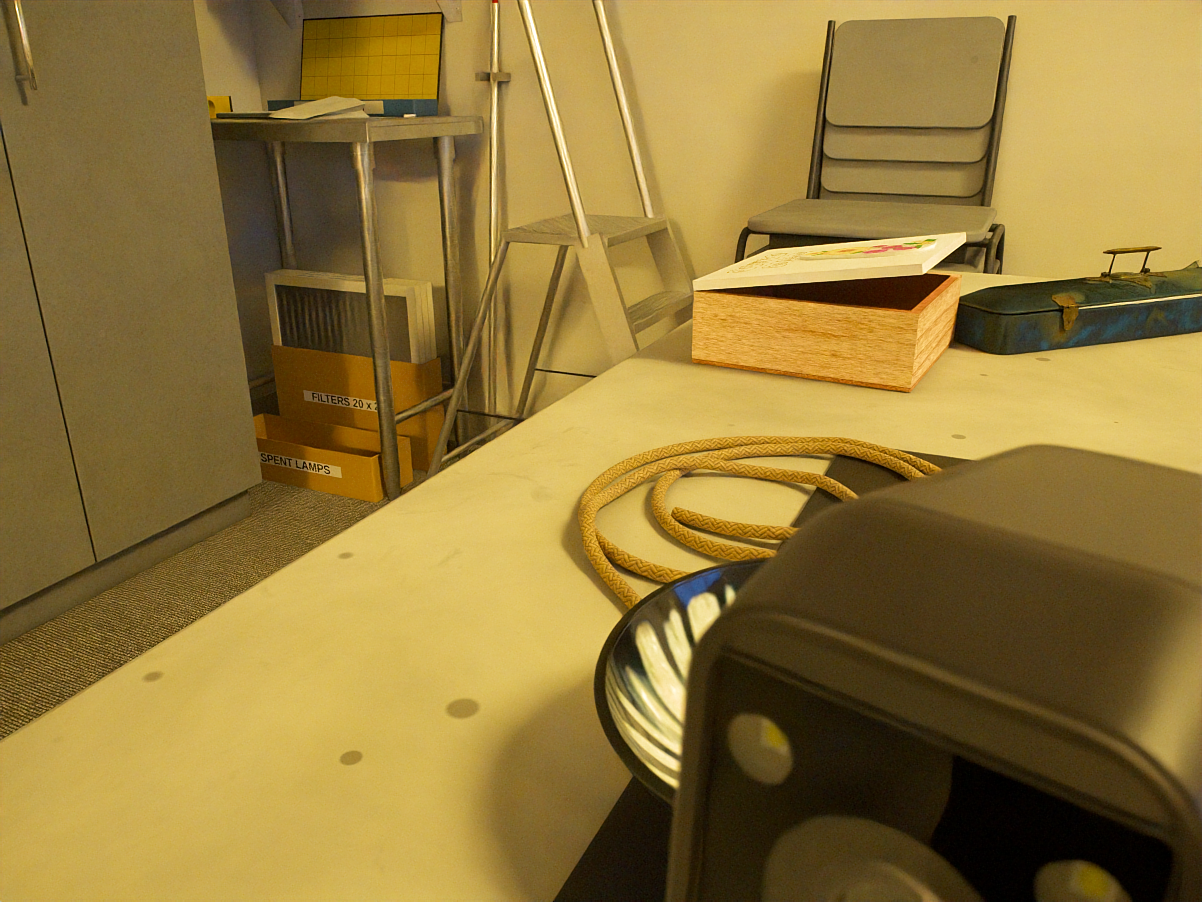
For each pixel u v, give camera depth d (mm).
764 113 2092
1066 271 1942
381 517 507
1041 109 1865
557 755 324
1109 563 79
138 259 1828
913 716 73
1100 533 87
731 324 761
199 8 2423
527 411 2624
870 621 76
